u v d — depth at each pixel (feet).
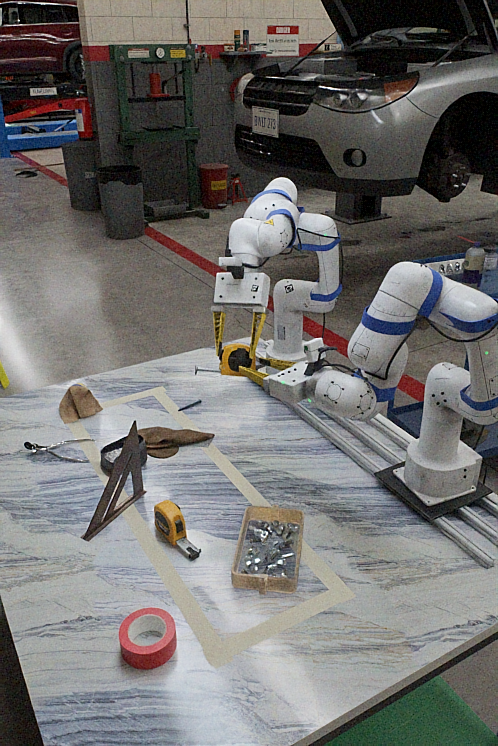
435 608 3.628
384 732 4.768
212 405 5.647
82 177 21.947
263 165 13.496
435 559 3.969
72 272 16.553
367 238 19.242
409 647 3.397
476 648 3.615
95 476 4.738
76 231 20.081
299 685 3.201
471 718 4.863
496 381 3.644
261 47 21.653
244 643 3.423
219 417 5.468
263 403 5.674
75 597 3.712
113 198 18.649
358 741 4.708
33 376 11.455
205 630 3.500
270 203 4.574
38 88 44.256
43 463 4.886
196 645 3.414
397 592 3.734
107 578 3.841
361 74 15.130
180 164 22.343
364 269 16.669
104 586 3.785
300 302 5.474
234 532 4.194
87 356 12.167
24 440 5.168
